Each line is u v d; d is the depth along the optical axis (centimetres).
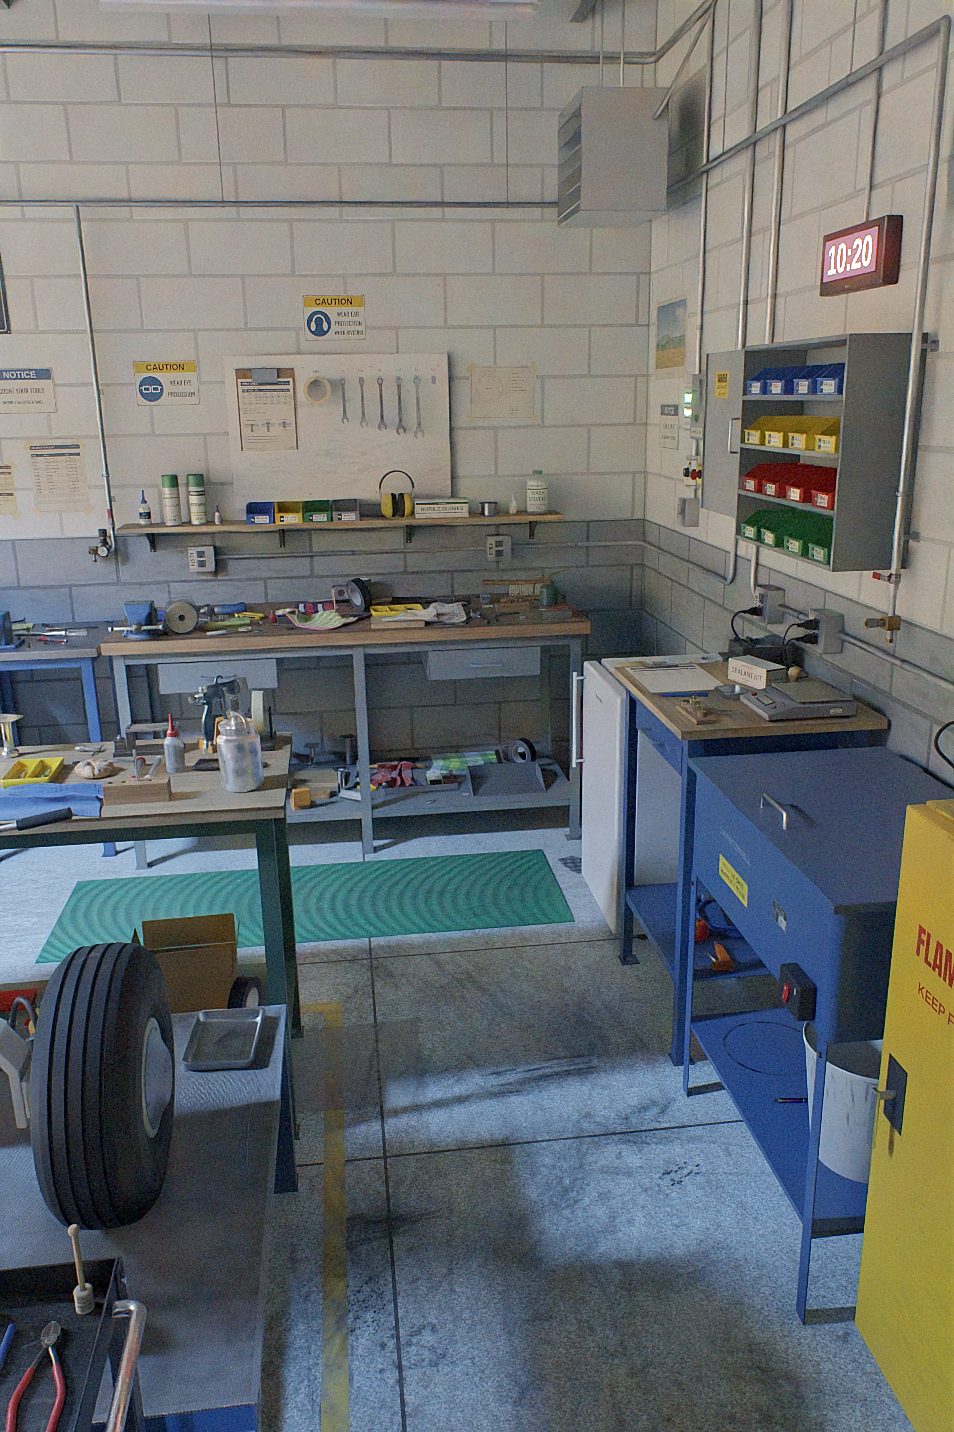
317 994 329.1
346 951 354.3
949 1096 165.0
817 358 297.0
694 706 272.1
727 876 237.9
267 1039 227.0
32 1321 120.2
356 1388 198.1
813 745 270.6
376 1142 263.4
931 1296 173.6
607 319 450.2
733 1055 258.6
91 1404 109.0
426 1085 284.8
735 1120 268.9
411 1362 203.3
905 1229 180.9
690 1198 243.2
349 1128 268.6
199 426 441.1
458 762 473.3
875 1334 194.0
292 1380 200.0
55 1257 170.2
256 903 387.8
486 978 336.4
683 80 394.6
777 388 280.0
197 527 432.5
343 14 311.9
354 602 441.4
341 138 418.5
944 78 223.8
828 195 286.9
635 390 459.9
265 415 439.6
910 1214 178.9
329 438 446.0
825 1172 219.5
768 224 326.6
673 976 290.1
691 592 417.0
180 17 400.4
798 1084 247.4
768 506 314.2
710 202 373.9
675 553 434.0
